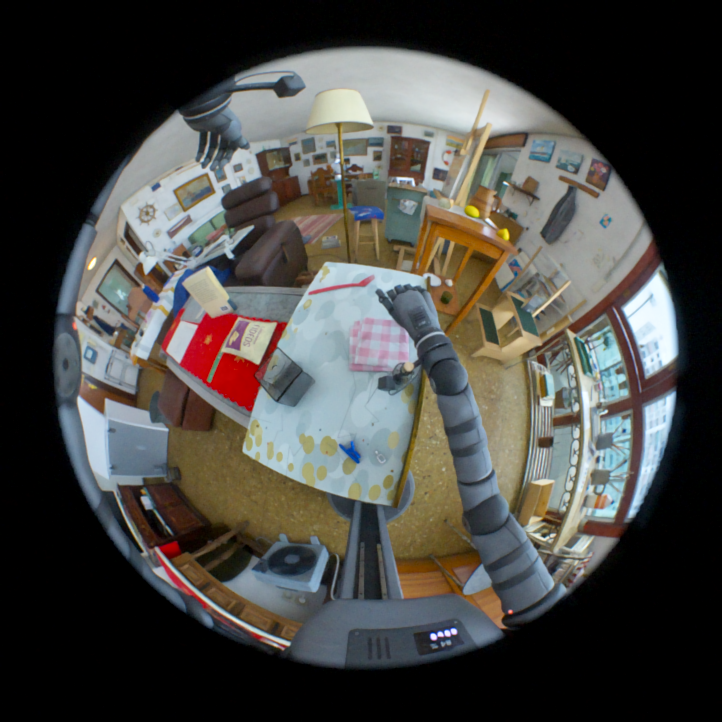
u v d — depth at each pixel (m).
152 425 0.568
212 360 0.446
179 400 0.569
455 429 0.190
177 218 0.800
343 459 0.271
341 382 0.332
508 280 1.303
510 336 1.188
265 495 0.704
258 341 0.430
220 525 0.490
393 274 0.463
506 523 0.090
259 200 0.687
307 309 0.408
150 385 0.929
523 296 1.011
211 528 0.439
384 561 0.194
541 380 0.716
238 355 0.423
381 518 0.431
